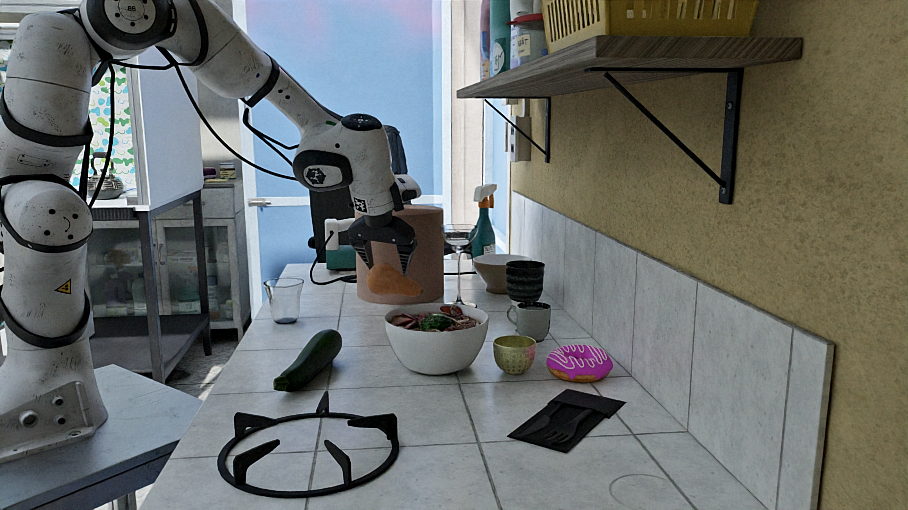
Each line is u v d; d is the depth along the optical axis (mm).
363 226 1354
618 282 1135
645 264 1019
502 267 1562
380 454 834
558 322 1382
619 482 767
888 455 555
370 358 1174
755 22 732
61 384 1038
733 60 664
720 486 758
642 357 1039
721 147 810
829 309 623
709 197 842
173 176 2928
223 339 3891
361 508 717
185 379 3285
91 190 2754
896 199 540
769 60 665
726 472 788
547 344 1245
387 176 1275
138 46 1020
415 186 1323
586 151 1325
